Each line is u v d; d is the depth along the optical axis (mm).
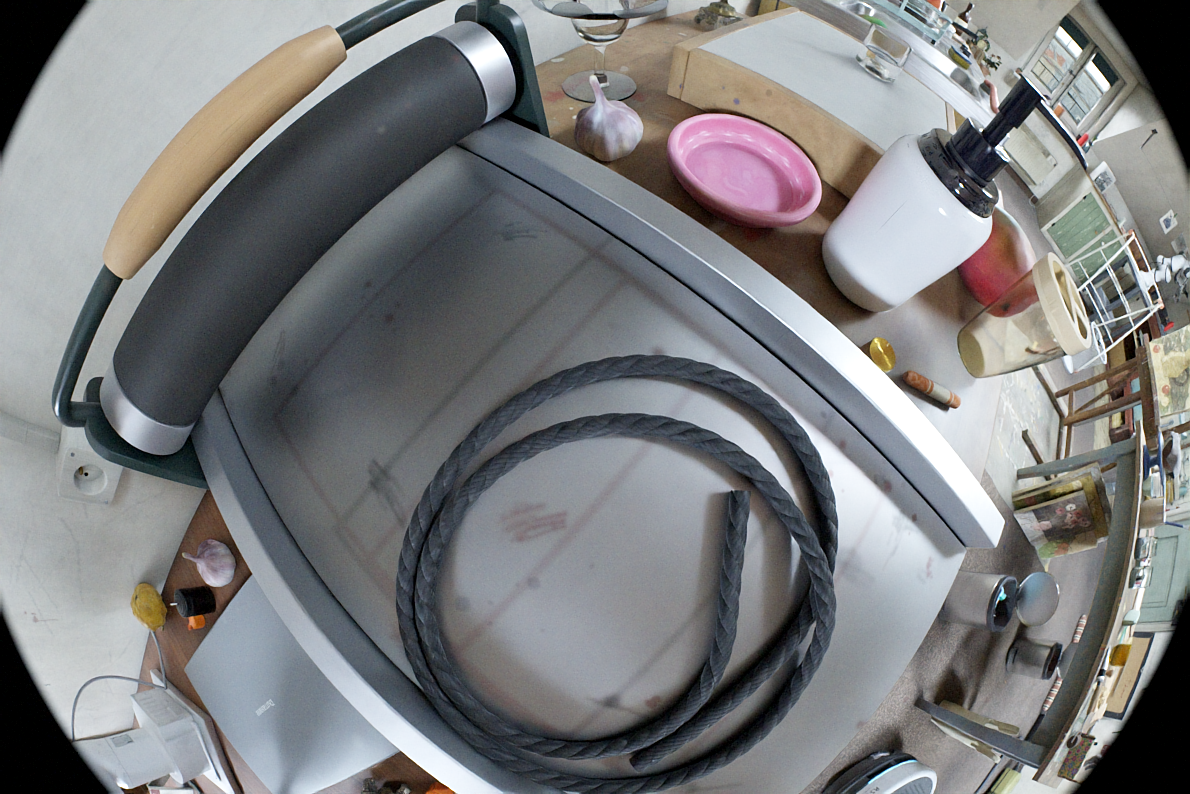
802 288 229
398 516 158
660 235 176
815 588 134
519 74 172
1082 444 945
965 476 135
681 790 113
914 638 131
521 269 195
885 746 657
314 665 214
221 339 123
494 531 157
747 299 167
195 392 121
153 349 93
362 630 143
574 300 190
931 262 147
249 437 168
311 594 133
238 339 135
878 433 159
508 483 163
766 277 166
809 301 226
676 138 232
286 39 123
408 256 200
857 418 165
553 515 159
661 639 142
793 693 122
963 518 136
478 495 155
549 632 143
